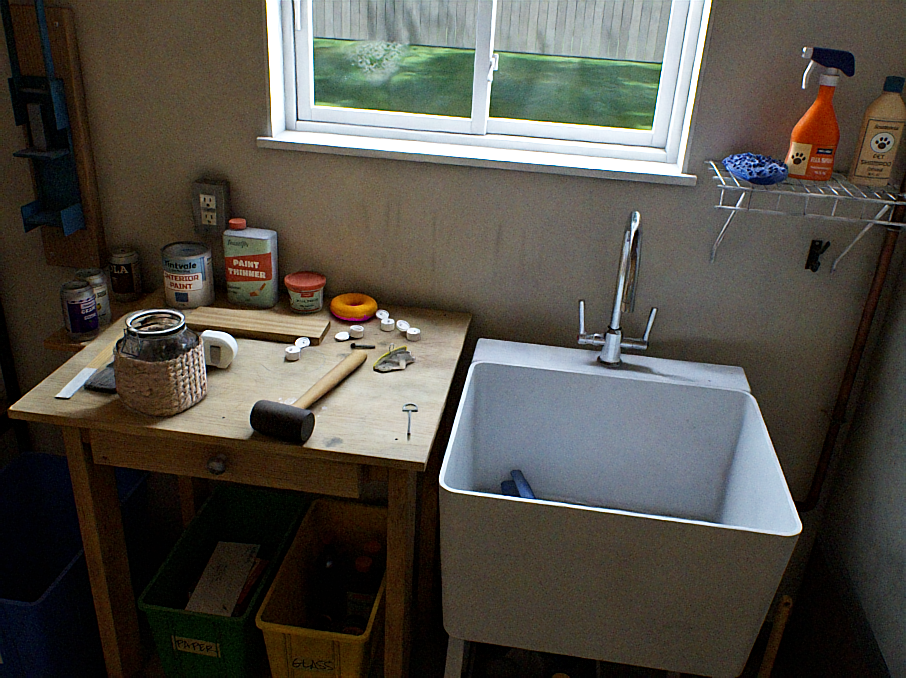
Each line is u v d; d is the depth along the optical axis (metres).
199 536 2.013
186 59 1.752
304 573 2.009
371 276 1.909
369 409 1.498
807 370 1.856
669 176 1.696
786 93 1.613
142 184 1.891
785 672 2.146
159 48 1.750
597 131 1.817
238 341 1.713
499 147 1.823
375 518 2.084
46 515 2.205
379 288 1.919
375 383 1.585
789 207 1.706
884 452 1.695
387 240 1.865
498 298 1.887
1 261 2.034
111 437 1.475
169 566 1.866
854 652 1.732
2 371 2.173
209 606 1.832
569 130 1.825
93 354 1.628
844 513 1.870
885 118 1.494
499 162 1.734
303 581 2.004
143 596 1.759
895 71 1.569
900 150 1.628
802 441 1.935
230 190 1.867
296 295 1.830
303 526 1.993
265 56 1.724
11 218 1.978
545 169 1.726
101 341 1.679
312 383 1.572
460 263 1.864
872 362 1.808
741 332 1.839
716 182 1.705
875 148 1.517
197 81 1.769
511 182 1.767
